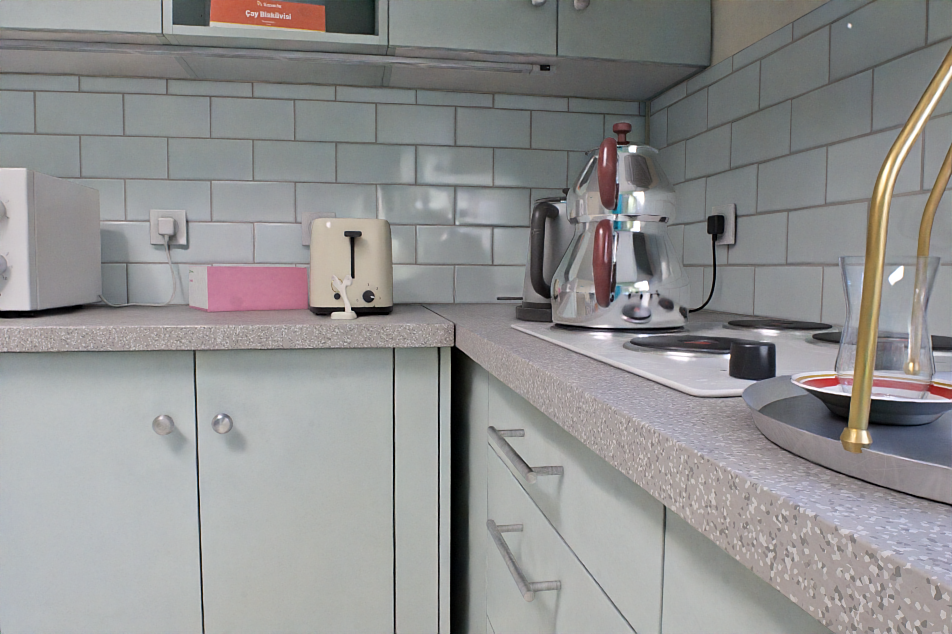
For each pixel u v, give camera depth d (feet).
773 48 4.140
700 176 5.062
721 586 1.269
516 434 2.757
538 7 4.640
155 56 4.705
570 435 2.174
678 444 1.168
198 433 3.663
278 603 3.800
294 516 3.782
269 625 3.800
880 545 0.720
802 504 0.851
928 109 0.926
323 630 3.855
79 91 5.158
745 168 4.464
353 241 4.247
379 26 4.468
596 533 1.940
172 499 3.662
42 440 3.526
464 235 5.746
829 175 3.659
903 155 0.911
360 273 4.275
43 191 4.047
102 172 5.223
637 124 5.938
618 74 5.127
